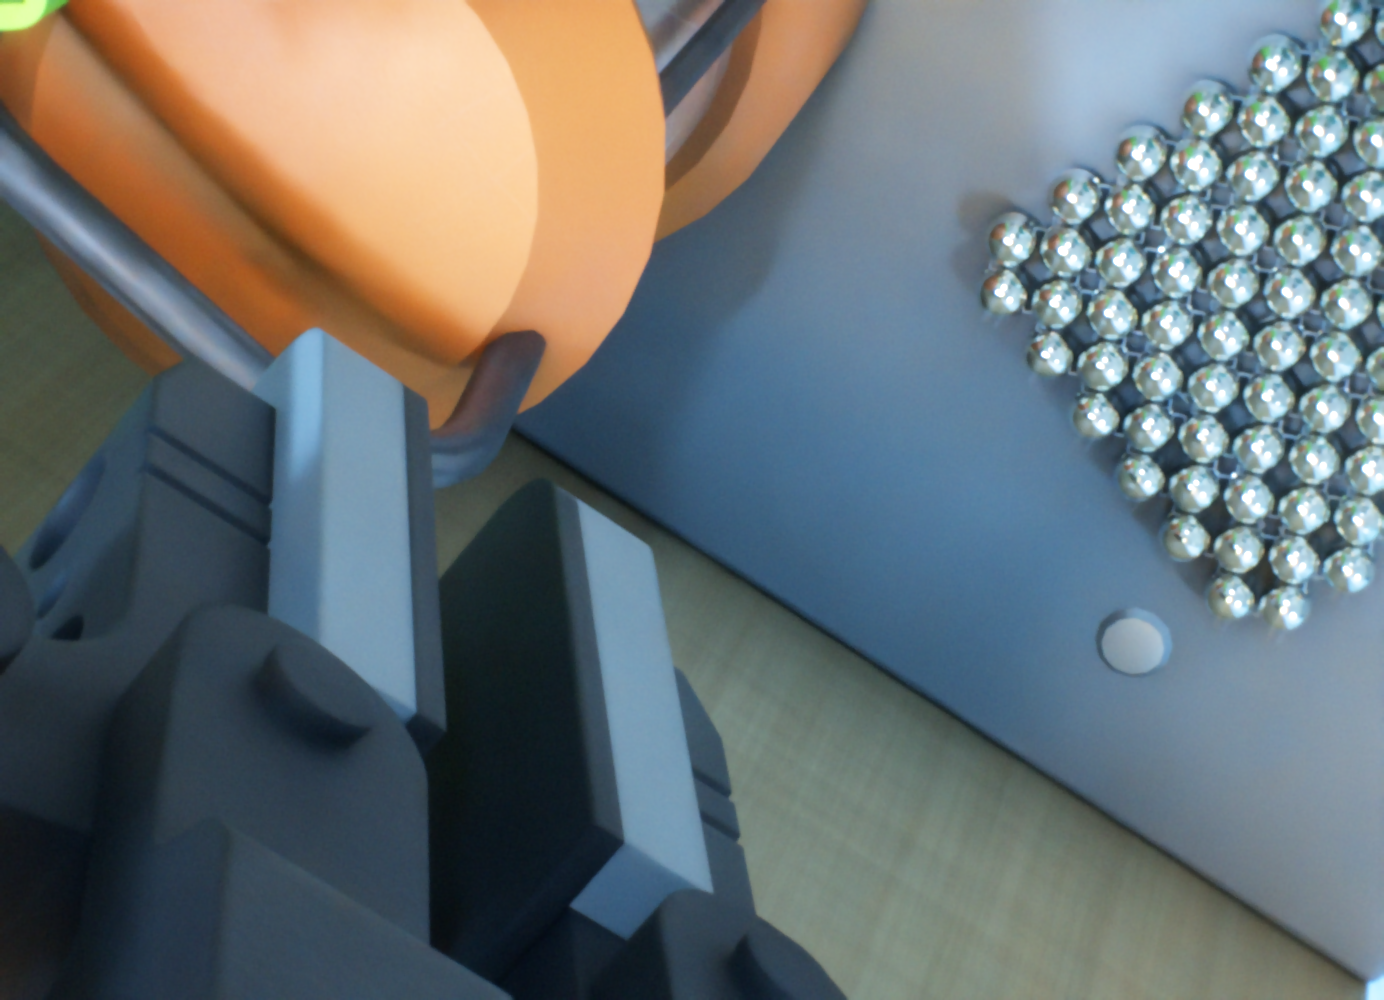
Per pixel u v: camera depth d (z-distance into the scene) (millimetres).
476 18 439
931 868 613
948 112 613
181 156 452
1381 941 658
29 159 404
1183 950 638
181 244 458
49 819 124
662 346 644
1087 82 605
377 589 149
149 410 159
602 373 649
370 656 143
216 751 125
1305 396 610
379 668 143
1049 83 607
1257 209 600
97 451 163
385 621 147
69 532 164
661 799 152
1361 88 594
